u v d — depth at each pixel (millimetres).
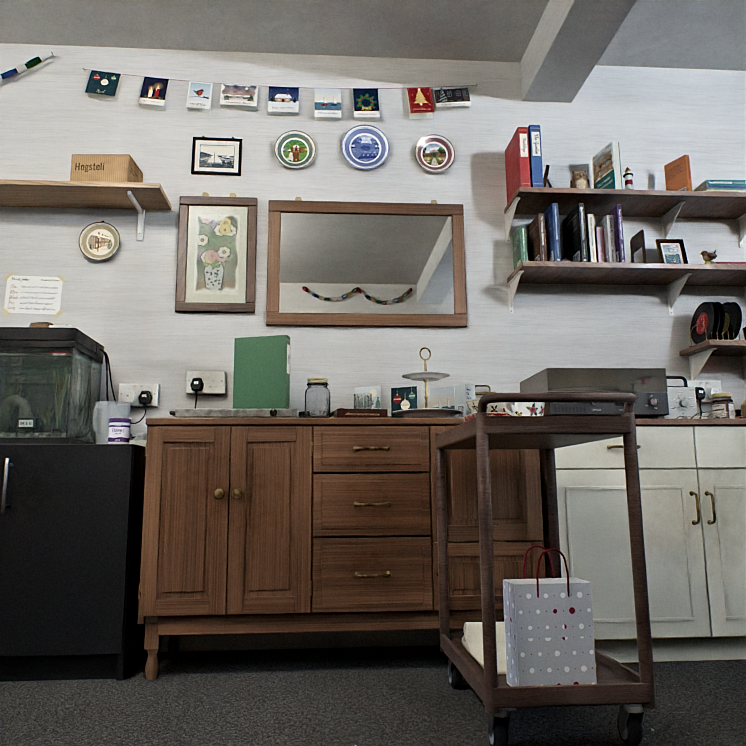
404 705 1843
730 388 2819
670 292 2858
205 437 2195
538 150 2707
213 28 2773
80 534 2153
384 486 2206
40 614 2104
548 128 2965
